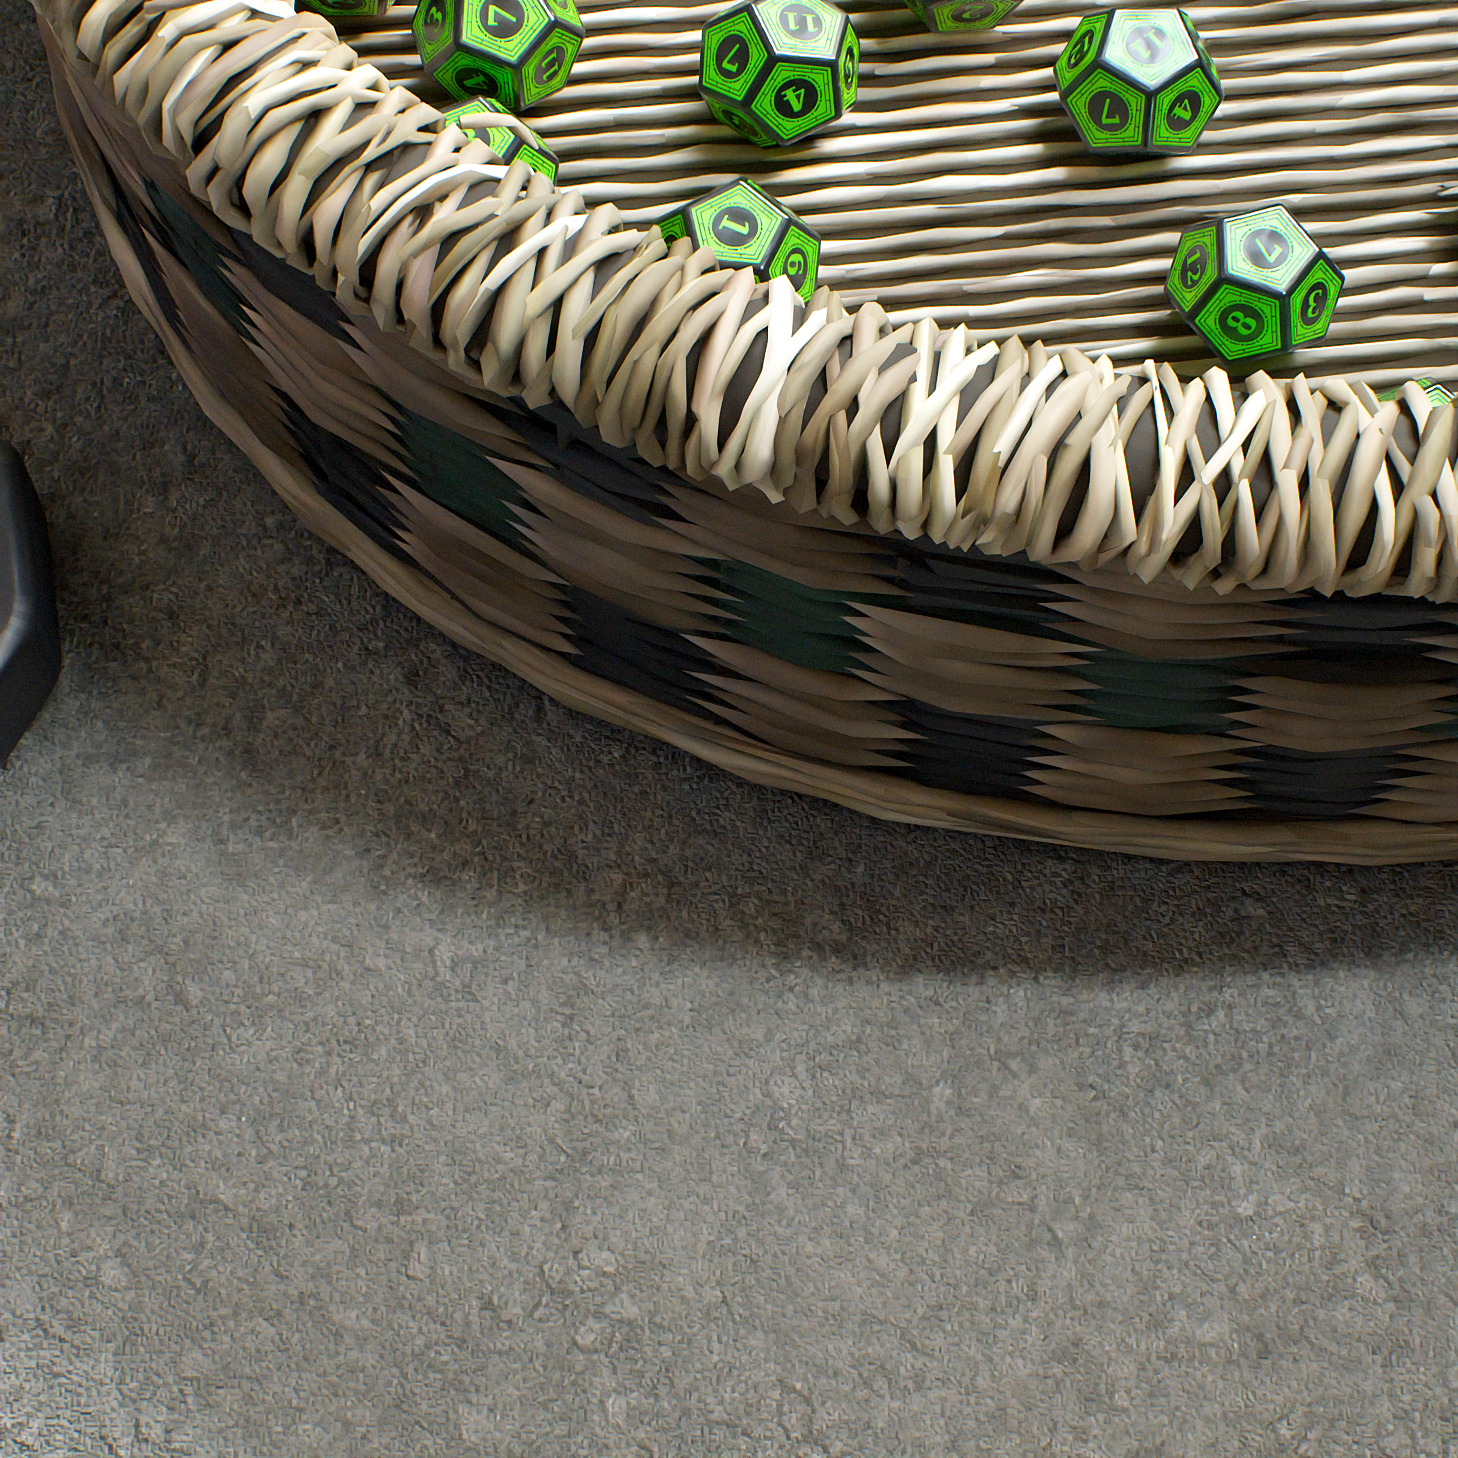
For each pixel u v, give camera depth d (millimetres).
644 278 346
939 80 489
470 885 454
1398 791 429
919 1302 435
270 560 470
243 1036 446
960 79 489
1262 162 487
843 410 343
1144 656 387
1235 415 346
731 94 470
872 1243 438
